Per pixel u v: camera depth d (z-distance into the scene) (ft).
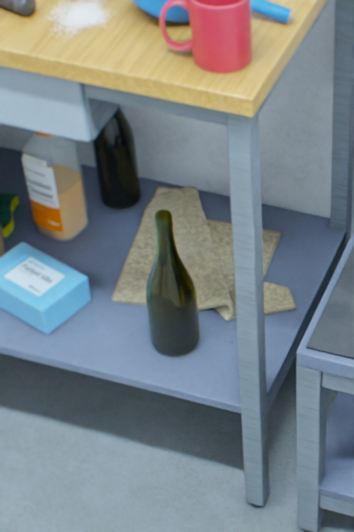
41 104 5.624
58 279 7.091
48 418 7.768
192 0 5.093
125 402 7.885
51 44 5.407
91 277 7.407
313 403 6.369
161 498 7.348
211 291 7.240
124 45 5.420
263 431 6.849
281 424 7.795
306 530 7.193
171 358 6.947
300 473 6.813
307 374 6.227
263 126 7.646
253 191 5.613
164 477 7.462
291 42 5.520
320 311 6.353
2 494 7.331
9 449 7.578
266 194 8.024
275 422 7.805
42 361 6.953
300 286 7.410
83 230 7.714
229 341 7.058
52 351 6.956
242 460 7.576
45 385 7.967
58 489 7.371
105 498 7.335
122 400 7.896
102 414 7.806
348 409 7.299
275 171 7.867
